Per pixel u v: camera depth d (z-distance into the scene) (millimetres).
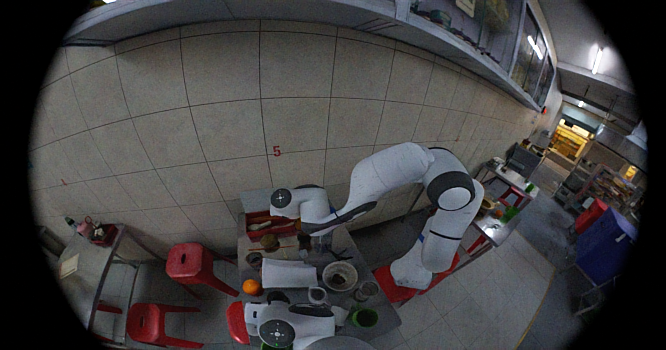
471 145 1507
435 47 600
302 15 416
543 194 2514
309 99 696
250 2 278
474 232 1694
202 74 463
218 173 739
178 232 844
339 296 571
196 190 738
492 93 1133
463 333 699
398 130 995
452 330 747
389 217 1723
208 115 567
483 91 1070
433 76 828
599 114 1881
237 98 578
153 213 687
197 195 757
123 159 463
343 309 477
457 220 369
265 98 625
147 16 171
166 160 582
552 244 1302
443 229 410
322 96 708
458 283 1135
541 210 2014
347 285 604
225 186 797
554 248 1231
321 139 846
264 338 188
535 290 829
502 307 806
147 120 449
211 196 797
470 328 723
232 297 932
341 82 695
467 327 738
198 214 829
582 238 874
